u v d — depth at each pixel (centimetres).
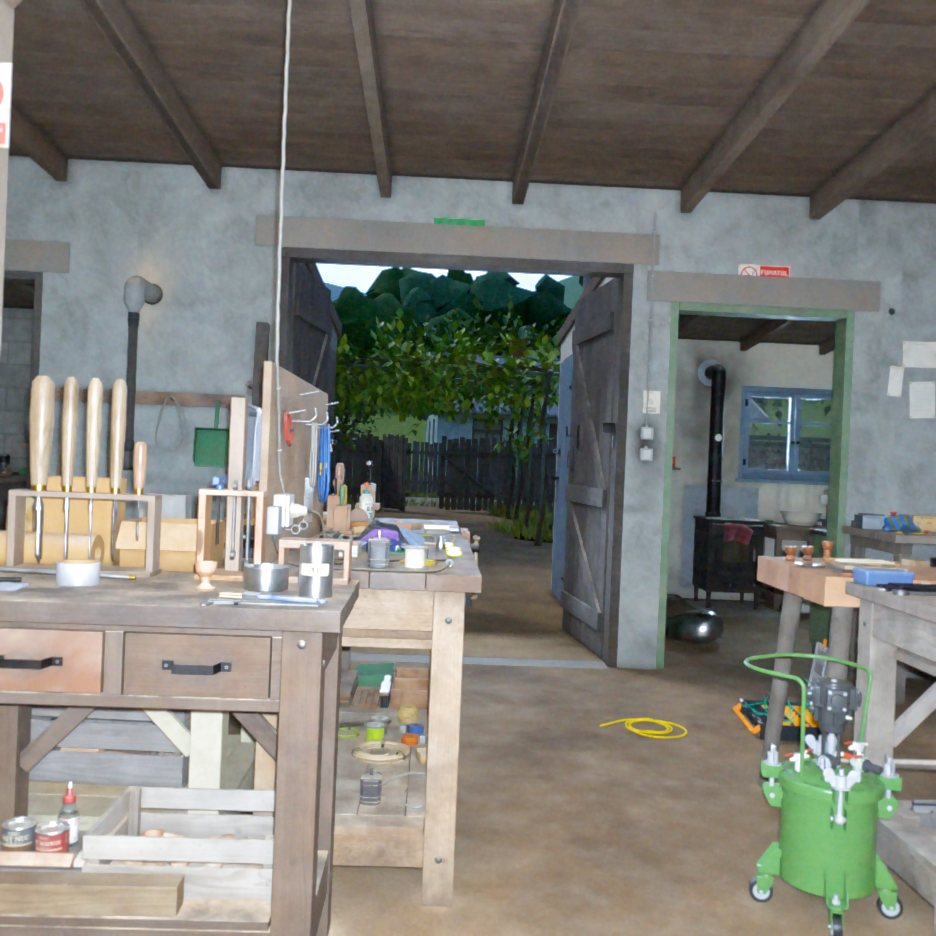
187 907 190.1
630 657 532.0
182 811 245.2
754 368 826.2
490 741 382.9
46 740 220.4
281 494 244.5
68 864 199.3
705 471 825.4
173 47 391.2
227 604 184.3
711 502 796.9
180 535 249.8
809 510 828.7
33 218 519.2
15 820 212.1
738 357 825.7
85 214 520.1
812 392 830.1
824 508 829.1
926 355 536.4
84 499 254.3
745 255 532.6
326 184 524.4
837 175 496.5
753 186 523.5
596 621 553.8
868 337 535.3
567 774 346.4
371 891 247.3
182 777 260.4
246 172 522.9
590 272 532.4
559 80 406.9
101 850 192.0
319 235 523.9
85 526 254.5
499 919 235.2
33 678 183.6
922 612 233.1
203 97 437.9
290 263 527.4
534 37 371.6
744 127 421.1
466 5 350.3
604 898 248.9
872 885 239.9
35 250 518.7
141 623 180.1
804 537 782.5
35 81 427.9
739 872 268.4
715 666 545.8
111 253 520.7
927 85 398.4
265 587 202.3
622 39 370.5
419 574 236.0
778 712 337.1
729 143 442.6
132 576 211.6
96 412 219.1
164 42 387.3
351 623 239.6
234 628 180.7
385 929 227.9
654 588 532.2
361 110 445.0
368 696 385.1
